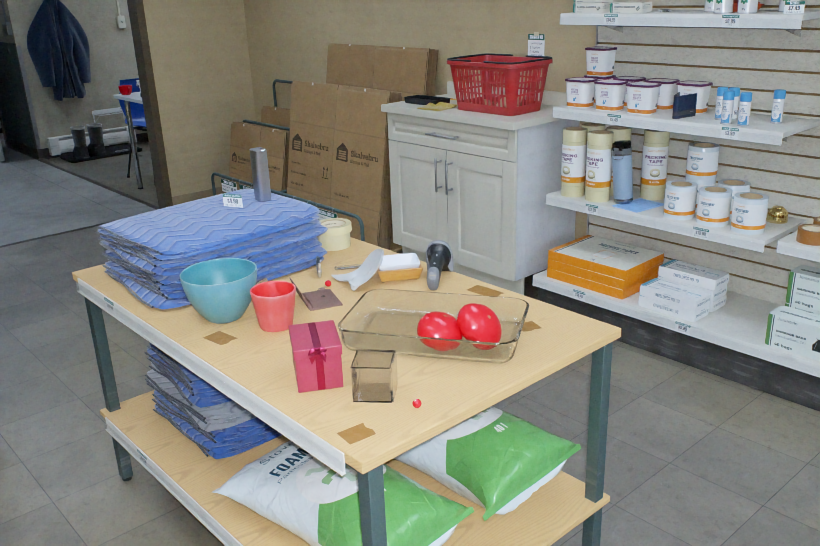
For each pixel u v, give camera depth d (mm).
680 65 3231
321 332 1597
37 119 7384
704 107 3068
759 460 2512
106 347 2366
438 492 1991
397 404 1503
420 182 3949
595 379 1822
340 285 2105
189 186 5636
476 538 1822
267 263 2132
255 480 1855
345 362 1677
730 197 2929
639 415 2792
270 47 5466
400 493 1660
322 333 1593
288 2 5168
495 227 3638
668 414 2791
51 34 7124
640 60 3346
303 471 1777
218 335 1830
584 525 1977
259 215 2182
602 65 3319
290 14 5187
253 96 5804
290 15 5190
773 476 2430
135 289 2090
